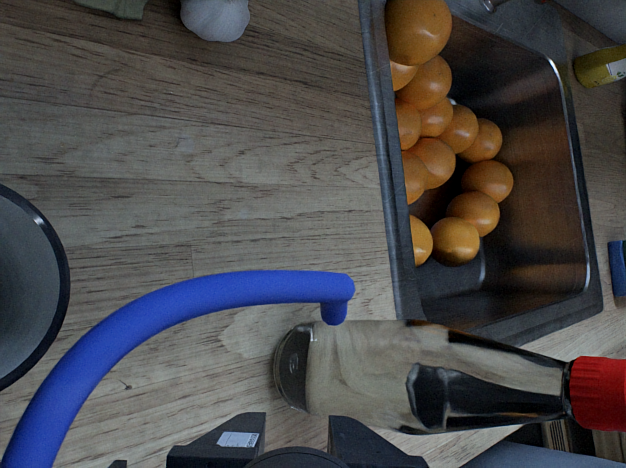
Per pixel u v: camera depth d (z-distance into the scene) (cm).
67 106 30.1
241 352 36.0
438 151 74.8
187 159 35.1
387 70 51.7
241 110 38.8
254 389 36.4
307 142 43.1
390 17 53.5
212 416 33.9
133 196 32.1
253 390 36.3
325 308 13.2
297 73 43.3
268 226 39.1
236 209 37.3
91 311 29.5
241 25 35.3
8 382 18.2
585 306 78.9
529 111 87.9
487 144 86.1
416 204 82.2
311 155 43.2
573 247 83.7
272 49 41.7
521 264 89.3
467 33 68.7
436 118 75.7
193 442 23.6
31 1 29.5
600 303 83.1
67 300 19.9
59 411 7.9
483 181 85.7
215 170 36.5
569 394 23.8
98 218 30.5
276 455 18.5
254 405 36.2
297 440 38.4
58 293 19.8
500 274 91.3
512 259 90.4
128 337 8.6
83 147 30.4
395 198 49.9
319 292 11.1
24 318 22.1
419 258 68.6
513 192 90.0
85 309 29.3
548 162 86.0
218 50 38.0
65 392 8.0
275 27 42.3
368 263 46.4
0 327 24.1
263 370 37.1
